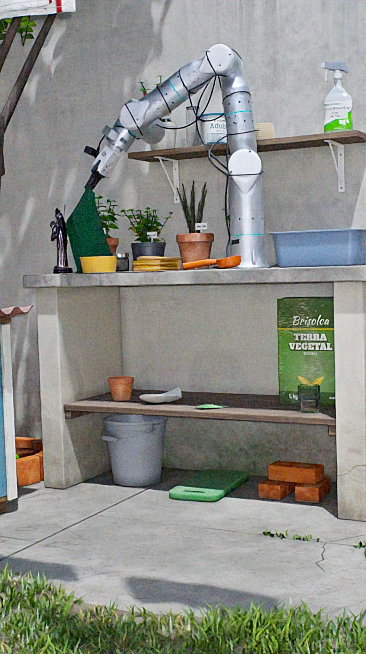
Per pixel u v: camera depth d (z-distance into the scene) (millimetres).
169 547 2716
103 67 3793
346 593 2295
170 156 3539
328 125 3226
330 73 3342
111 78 3779
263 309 3539
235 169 3129
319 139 3186
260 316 3547
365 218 3323
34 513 3142
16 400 4144
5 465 3124
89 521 3023
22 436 4144
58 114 3916
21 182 4036
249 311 3568
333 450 3449
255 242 3159
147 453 3466
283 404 3280
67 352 3478
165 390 3773
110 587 2390
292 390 3257
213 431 3683
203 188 3620
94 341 3652
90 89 3831
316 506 3121
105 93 3798
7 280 4115
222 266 3098
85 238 3451
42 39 3644
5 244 4104
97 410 3382
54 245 3979
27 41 3963
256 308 3553
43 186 3982
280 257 2993
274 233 2974
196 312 3677
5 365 3102
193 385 3710
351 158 3330
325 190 3385
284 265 2990
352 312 2881
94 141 3842
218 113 3428
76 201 3907
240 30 3495
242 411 3155
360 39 3281
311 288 3441
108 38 3771
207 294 3648
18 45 3987
